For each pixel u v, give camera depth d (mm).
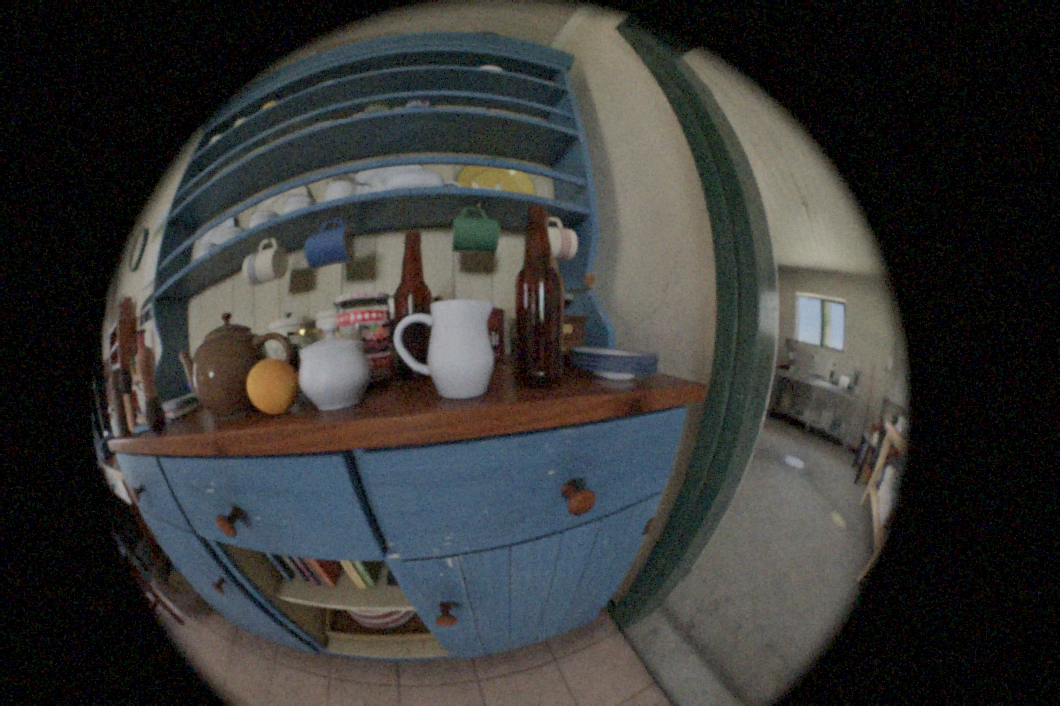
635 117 242
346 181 310
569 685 356
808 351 1493
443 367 224
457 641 370
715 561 660
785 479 951
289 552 205
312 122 225
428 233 523
